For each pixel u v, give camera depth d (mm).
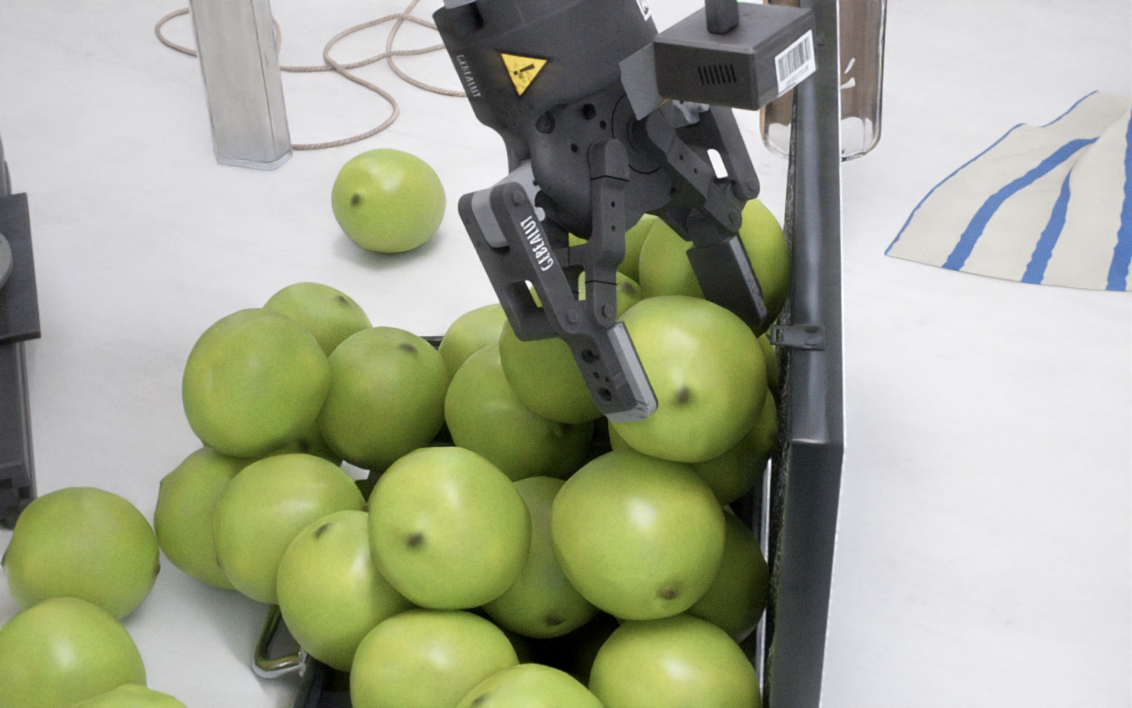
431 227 1277
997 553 995
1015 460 1060
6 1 1727
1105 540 998
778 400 972
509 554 833
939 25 1549
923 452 1072
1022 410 1099
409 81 1522
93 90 1553
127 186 1408
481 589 832
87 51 1621
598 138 768
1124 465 1050
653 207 787
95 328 1243
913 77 1473
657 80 724
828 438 677
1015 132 1359
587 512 800
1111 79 1447
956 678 920
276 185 1393
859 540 1011
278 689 945
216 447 971
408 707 820
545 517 884
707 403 778
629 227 776
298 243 1319
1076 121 1391
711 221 813
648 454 802
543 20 734
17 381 1119
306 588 868
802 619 713
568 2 734
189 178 1412
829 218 808
